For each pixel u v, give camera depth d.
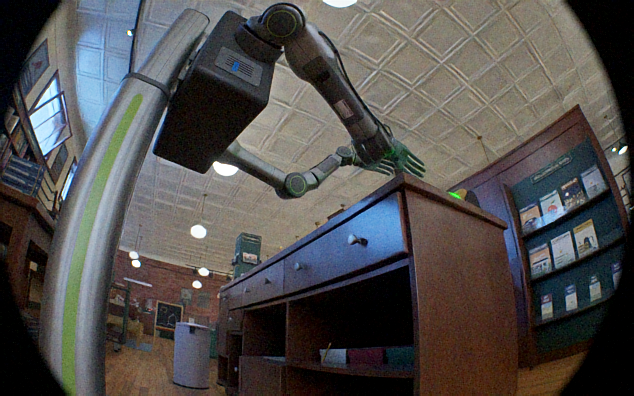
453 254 0.742
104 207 0.349
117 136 0.397
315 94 3.866
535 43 2.569
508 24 2.454
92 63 2.924
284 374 1.006
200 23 0.647
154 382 1.601
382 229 0.748
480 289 0.754
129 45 2.840
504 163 2.398
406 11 2.628
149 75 0.492
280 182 1.102
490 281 0.807
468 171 5.393
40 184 0.606
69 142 3.991
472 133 4.367
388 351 0.776
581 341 1.164
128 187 0.399
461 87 3.544
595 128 3.627
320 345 1.131
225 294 2.045
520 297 1.886
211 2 2.523
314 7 2.673
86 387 0.217
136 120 0.431
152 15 2.528
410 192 0.747
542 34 2.395
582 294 1.320
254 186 6.041
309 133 4.593
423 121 4.213
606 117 3.224
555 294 1.565
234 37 0.594
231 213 7.208
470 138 4.494
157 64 0.514
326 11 2.724
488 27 2.588
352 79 3.607
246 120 0.623
